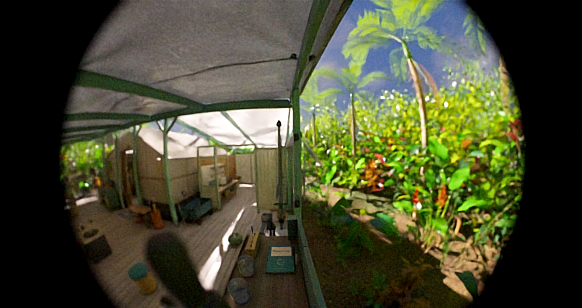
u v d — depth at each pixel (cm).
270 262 38.2
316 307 15.9
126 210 202.1
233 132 402.6
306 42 58.3
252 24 49.4
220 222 281.4
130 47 25.0
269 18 46.6
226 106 223.2
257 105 228.6
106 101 52.1
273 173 354.3
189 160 322.7
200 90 135.0
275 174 354.9
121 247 84.3
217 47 62.0
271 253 43.1
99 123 96.3
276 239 54.0
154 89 95.7
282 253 43.3
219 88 141.2
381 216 183.7
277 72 116.4
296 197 133.2
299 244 44.5
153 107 147.2
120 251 75.2
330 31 54.7
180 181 277.5
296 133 139.8
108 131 179.2
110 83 36.0
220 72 98.8
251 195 505.9
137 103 105.9
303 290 27.1
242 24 48.1
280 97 216.8
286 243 51.1
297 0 35.2
